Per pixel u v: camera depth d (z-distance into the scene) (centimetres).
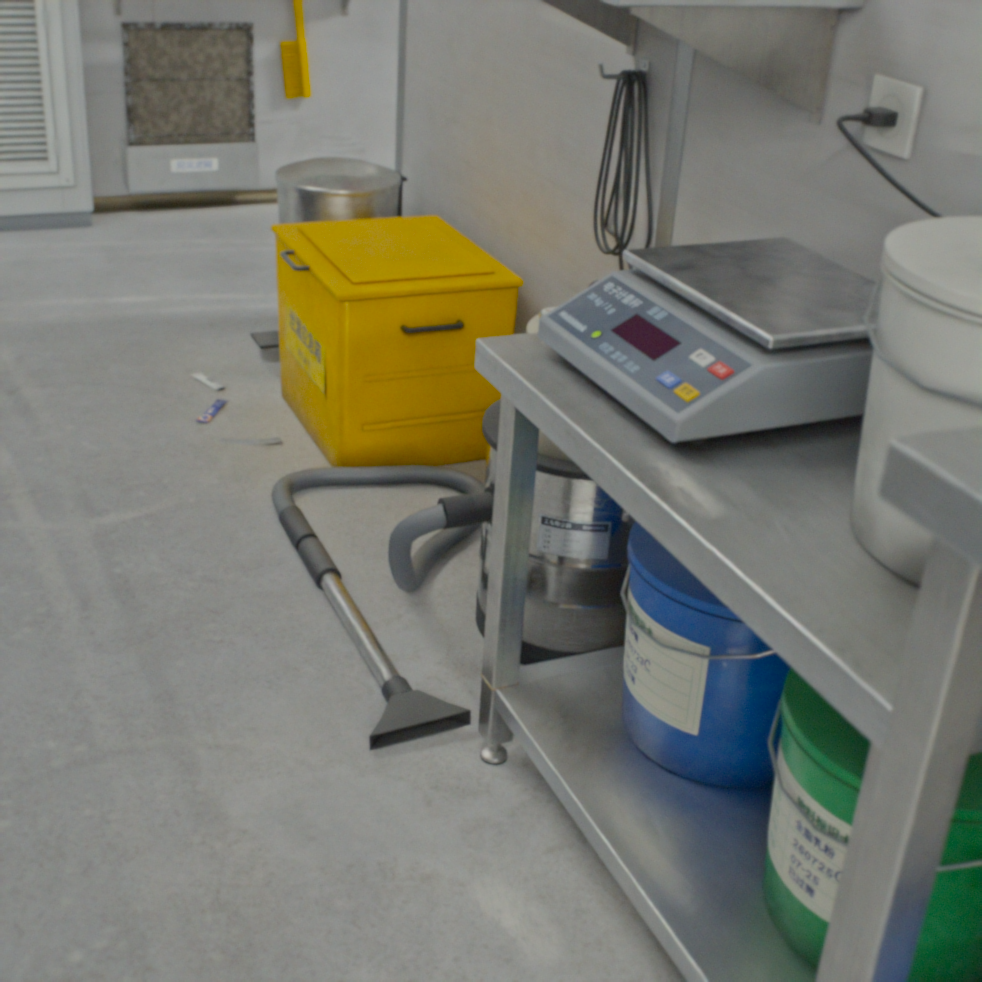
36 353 303.5
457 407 259.6
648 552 158.9
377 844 168.0
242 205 421.1
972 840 122.7
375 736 184.6
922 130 157.5
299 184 287.7
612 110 215.8
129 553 227.6
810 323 137.3
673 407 133.9
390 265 252.7
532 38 246.8
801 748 129.4
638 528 164.1
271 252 380.2
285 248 267.5
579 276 242.1
